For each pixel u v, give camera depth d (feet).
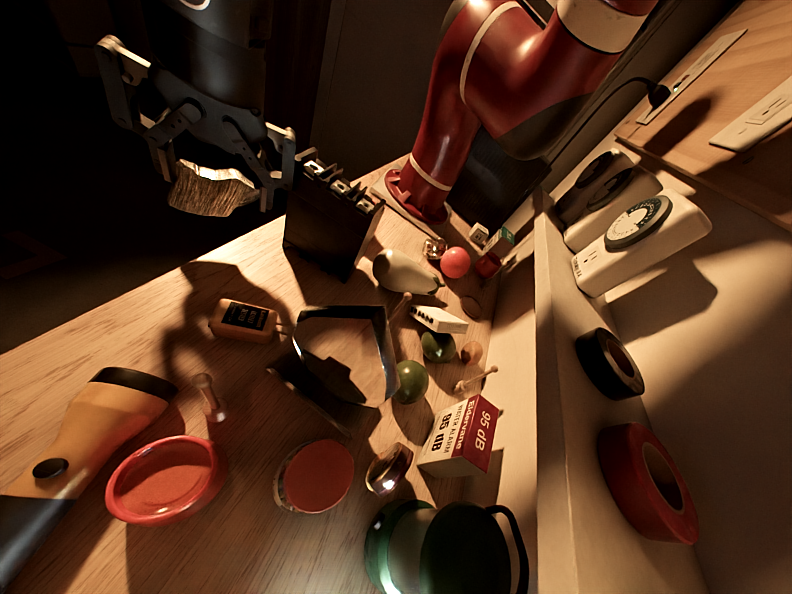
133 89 0.708
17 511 0.506
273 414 0.940
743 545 0.481
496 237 2.498
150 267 3.429
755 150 0.894
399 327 1.498
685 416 0.669
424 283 1.593
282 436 0.922
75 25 3.781
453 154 1.872
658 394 0.754
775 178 0.777
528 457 1.016
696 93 1.430
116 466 0.685
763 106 0.958
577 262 1.054
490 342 1.930
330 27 3.557
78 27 3.814
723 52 1.431
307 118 4.710
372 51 3.632
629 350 0.917
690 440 0.633
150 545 0.653
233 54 0.615
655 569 0.425
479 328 1.949
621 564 0.387
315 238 1.236
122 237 3.420
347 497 0.941
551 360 0.614
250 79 0.675
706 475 0.575
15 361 0.678
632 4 0.859
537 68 1.107
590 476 0.451
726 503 0.528
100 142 3.867
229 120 0.754
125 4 4.094
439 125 1.742
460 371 1.601
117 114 0.703
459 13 1.257
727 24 1.594
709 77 1.414
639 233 0.809
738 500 0.517
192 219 4.069
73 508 0.619
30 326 2.597
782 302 0.639
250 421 0.892
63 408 0.684
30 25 3.714
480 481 1.162
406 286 1.506
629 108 2.268
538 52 1.090
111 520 0.640
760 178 0.818
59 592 0.559
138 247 3.466
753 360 0.621
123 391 0.644
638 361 0.865
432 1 3.153
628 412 0.678
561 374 0.577
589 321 0.871
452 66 1.380
